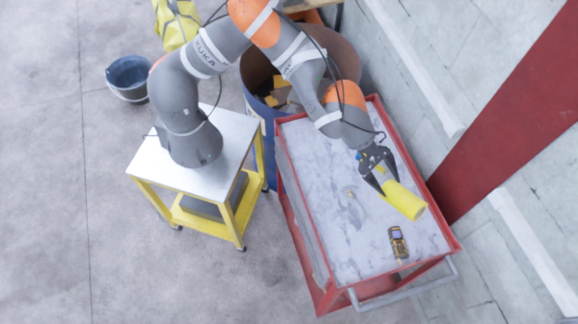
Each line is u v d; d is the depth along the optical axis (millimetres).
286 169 1389
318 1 1787
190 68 1158
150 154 1556
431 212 1293
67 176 2368
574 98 780
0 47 2936
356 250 1225
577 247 880
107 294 2012
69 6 3180
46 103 2659
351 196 1311
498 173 1065
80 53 2905
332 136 1056
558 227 919
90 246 2143
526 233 997
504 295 1202
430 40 1223
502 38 933
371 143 1096
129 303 1989
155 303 1989
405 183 1347
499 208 1067
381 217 1282
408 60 1330
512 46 908
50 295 2009
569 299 914
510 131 978
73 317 1954
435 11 1159
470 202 1233
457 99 1168
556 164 876
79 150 2464
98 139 2508
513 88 931
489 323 1327
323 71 1040
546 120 862
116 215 2238
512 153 992
